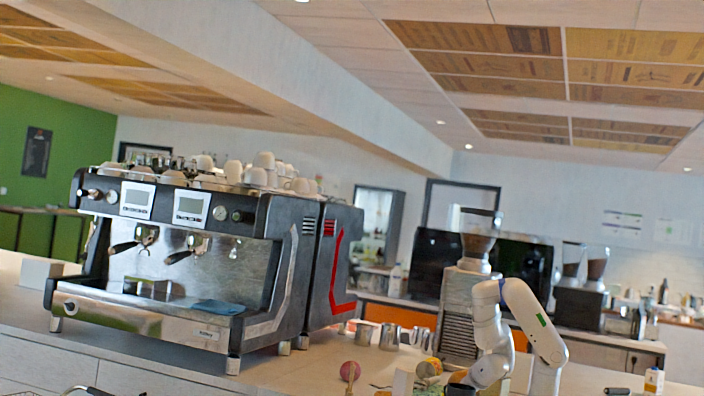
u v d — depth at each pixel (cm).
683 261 846.7
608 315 494.7
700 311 810.2
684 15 294.8
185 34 311.8
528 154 871.2
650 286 856.3
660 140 629.6
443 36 385.1
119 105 979.3
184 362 232.7
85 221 1094.0
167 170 247.4
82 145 1064.9
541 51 387.3
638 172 869.0
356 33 401.2
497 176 926.6
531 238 481.1
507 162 923.2
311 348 285.0
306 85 447.4
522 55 400.9
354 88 535.4
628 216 869.4
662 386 283.0
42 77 794.3
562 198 897.5
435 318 490.8
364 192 965.1
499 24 348.2
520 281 199.9
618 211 874.3
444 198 959.7
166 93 788.6
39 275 330.2
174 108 918.8
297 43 425.9
